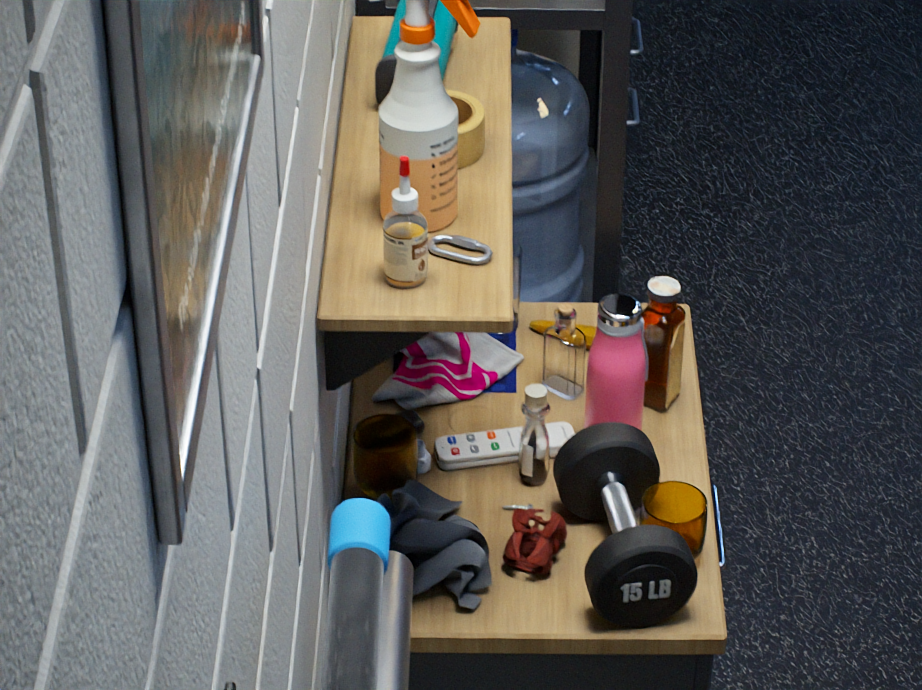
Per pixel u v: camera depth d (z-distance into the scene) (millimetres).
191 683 1279
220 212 1319
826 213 4798
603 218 3006
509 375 2847
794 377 4324
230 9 1350
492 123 2503
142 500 1087
